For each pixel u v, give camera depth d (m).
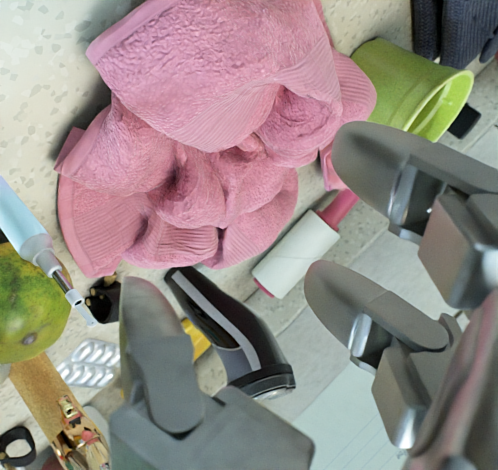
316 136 0.369
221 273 0.630
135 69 0.288
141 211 0.415
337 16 0.445
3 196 0.278
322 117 0.363
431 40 0.537
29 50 0.287
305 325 0.725
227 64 0.295
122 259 0.476
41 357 0.450
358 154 0.173
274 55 0.311
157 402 0.118
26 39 0.281
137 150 0.327
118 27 0.287
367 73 0.486
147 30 0.285
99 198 0.391
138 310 0.141
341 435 0.672
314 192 0.650
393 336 0.203
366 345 0.200
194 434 0.112
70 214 0.381
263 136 0.382
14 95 0.298
